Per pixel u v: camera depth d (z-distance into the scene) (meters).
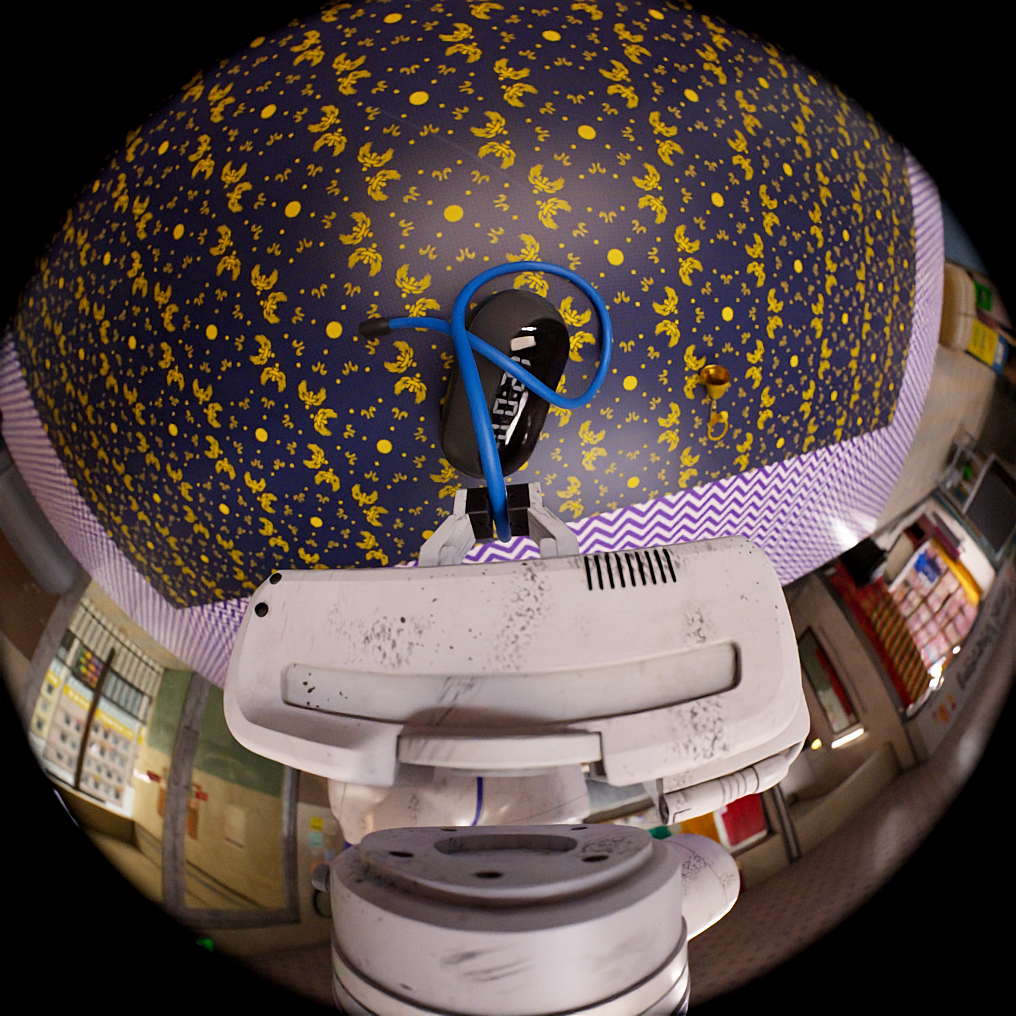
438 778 0.291
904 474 1.876
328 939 0.637
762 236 0.178
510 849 0.071
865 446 0.359
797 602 2.761
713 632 0.083
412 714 0.080
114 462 0.215
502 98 0.111
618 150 0.142
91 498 0.227
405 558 0.368
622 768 0.063
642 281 0.215
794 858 0.802
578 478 0.329
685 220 0.179
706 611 0.088
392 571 0.112
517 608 0.098
